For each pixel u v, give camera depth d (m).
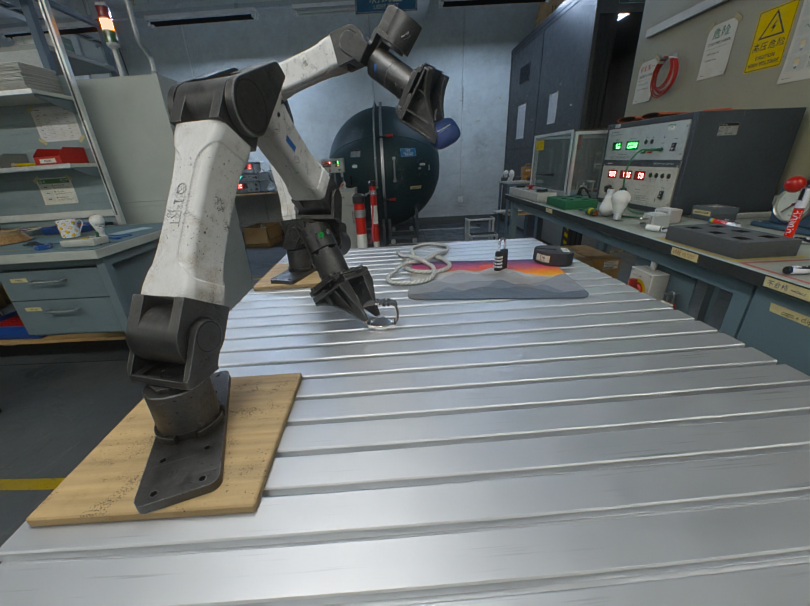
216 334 0.352
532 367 0.477
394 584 0.240
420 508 0.292
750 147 1.166
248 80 0.370
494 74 4.929
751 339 0.730
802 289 0.610
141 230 1.756
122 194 2.052
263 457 0.339
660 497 0.289
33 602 0.238
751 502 0.291
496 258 0.858
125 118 1.886
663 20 1.744
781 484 0.292
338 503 0.301
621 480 0.306
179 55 4.801
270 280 0.846
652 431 0.357
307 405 0.426
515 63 4.713
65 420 1.564
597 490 0.299
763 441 0.336
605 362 0.479
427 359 0.510
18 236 1.624
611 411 0.388
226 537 0.277
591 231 1.356
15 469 1.306
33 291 1.486
